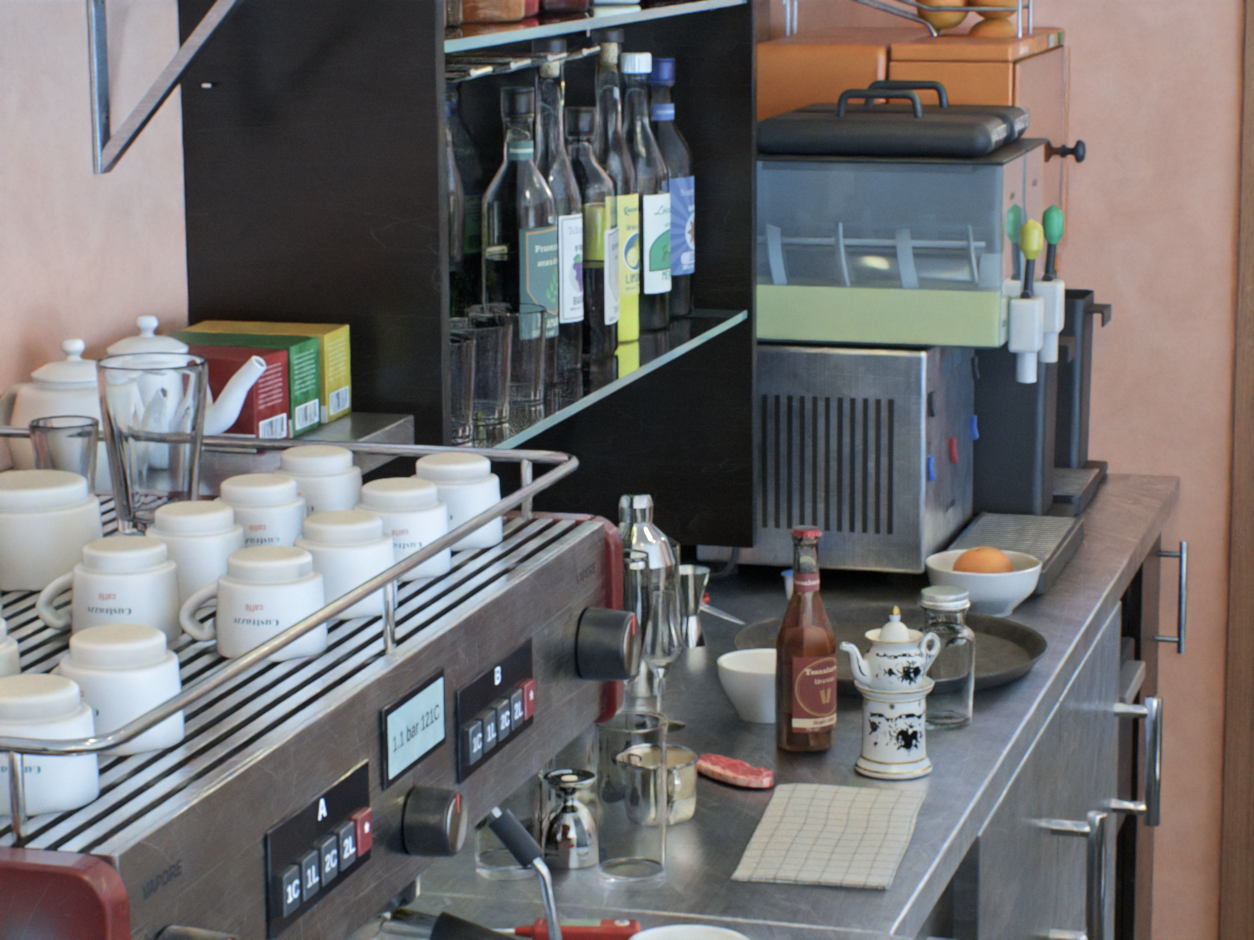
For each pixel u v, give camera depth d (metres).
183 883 1.390
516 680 1.830
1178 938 4.729
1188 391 4.574
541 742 1.889
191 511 1.779
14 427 2.095
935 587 3.257
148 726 1.366
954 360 4.000
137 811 1.386
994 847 3.117
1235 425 4.551
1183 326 4.559
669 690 3.412
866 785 3.050
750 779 3.038
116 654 1.472
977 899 3.043
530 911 2.687
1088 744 3.759
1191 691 4.654
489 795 1.798
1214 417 4.570
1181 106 4.503
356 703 1.586
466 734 1.743
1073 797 3.654
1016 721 3.276
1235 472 4.563
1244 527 4.574
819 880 2.746
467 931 1.823
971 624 3.654
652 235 3.509
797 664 3.143
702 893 2.731
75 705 1.396
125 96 2.579
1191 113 4.500
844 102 3.875
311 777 1.532
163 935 1.366
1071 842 3.655
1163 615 4.645
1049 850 3.485
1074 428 4.505
